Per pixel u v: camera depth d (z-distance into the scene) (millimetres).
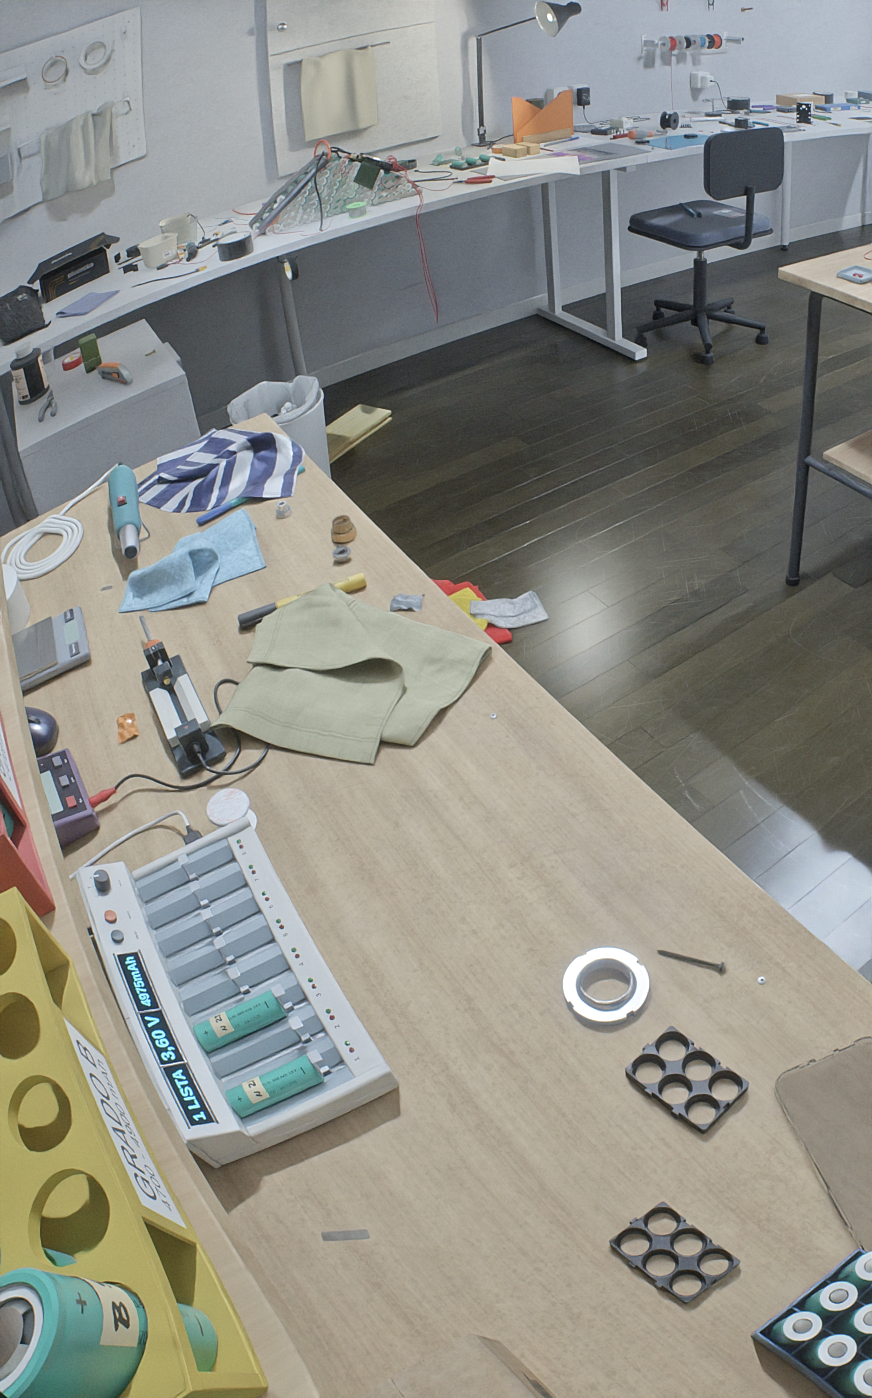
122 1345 110
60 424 1528
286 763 759
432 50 2706
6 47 1690
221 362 2826
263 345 2903
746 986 591
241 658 867
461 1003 583
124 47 1967
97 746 766
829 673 1934
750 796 1681
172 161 2346
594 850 689
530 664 1980
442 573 2243
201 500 1098
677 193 3740
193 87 2248
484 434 2794
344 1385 336
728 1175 478
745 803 1669
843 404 2905
